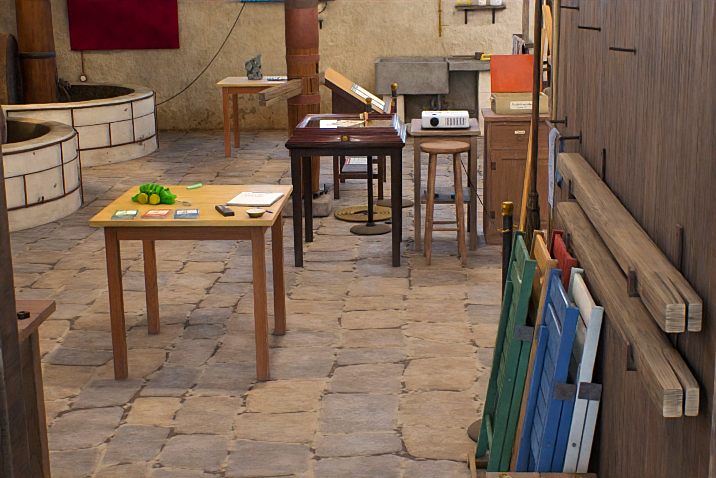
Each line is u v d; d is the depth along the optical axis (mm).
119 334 5103
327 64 12675
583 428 3184
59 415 4768
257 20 12604
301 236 6988
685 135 2148
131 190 5589
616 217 2589
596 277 2705
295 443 4447
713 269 1936
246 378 5149
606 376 3087
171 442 4469
